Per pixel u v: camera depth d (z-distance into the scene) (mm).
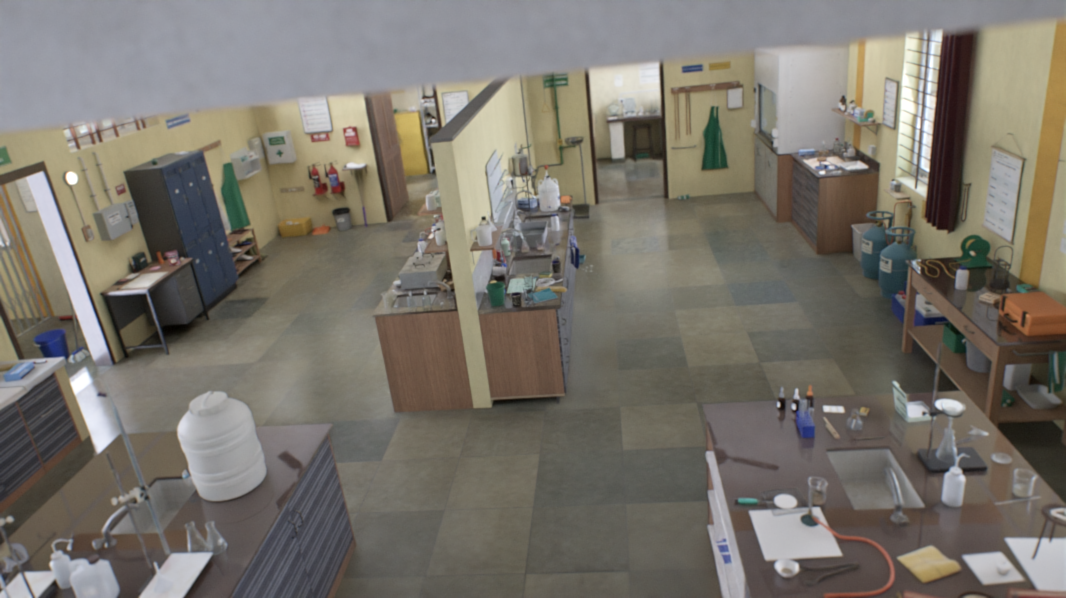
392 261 9957
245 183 10910
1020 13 1098
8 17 1228
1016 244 5426
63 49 1240
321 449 4298
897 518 3081
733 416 3996
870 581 2846
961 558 2902
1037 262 5168
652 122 14052
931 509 3171
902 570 2879
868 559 2950
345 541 4556
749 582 2909
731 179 11091
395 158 12371
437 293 6176
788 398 5758
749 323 7038
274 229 11736
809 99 9039
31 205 8864
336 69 1214
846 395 5706
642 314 7497
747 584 2903
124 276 8085
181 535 3579
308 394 6706
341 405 6449
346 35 1192
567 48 1171
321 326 8143
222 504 3775
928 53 6705
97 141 8011
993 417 4815
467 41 1180
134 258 8181
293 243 11291
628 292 8064
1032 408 4911
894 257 7005
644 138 14179
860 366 6082
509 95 8718
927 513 3152
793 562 2937
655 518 4654
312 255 10613
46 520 3817
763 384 5991
